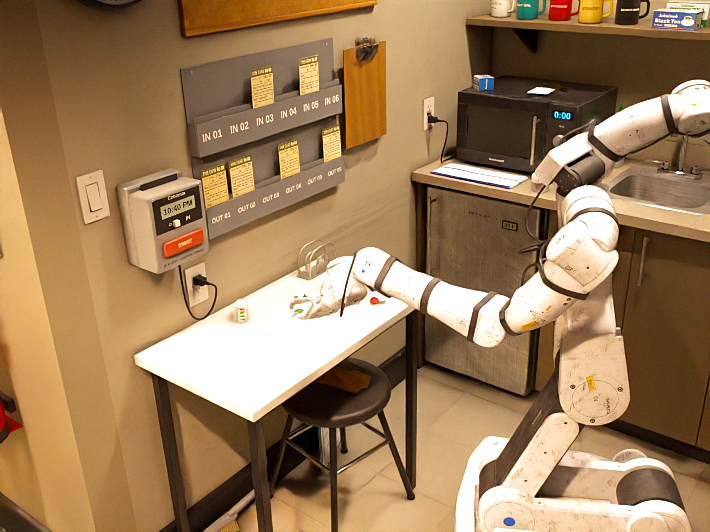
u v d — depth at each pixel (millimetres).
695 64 2708
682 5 2553
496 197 2681
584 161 1599
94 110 1732
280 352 1981
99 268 1845
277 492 2583
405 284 1657
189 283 2088
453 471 2659
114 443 2015
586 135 1799
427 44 2765
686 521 1821
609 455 2716
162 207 1802
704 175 2734
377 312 2169
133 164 1853
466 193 2827
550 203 2559
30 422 2051
